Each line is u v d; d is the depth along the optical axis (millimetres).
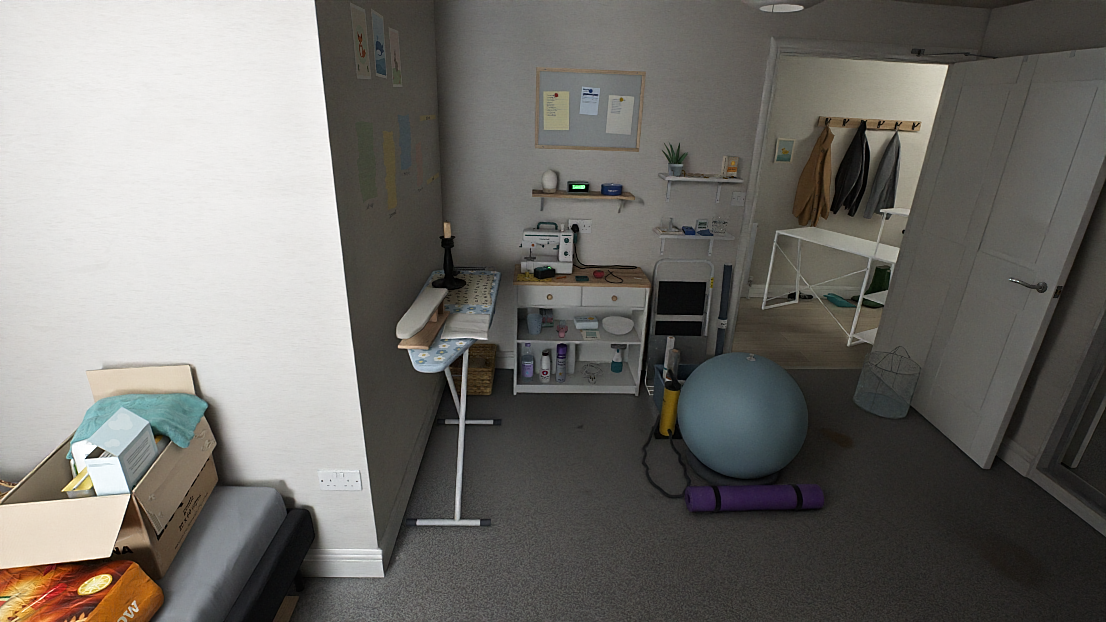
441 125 2969
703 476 2500
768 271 5014
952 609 1872
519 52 2847
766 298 4737
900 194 4785
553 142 3018
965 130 2846
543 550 2087
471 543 2108
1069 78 2233
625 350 3507
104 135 1357
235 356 1604
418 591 1887
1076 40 2377
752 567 2037
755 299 5025
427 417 2759
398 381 2176
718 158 3093
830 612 1855
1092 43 2304
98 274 1493
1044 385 2524
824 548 2137
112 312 1537
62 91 1314
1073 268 2392
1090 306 2312
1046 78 2348
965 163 2840
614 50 2860
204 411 1589
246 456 1739
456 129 2980
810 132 4555
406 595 1869
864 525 2264
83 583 1152
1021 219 2469
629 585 1944
